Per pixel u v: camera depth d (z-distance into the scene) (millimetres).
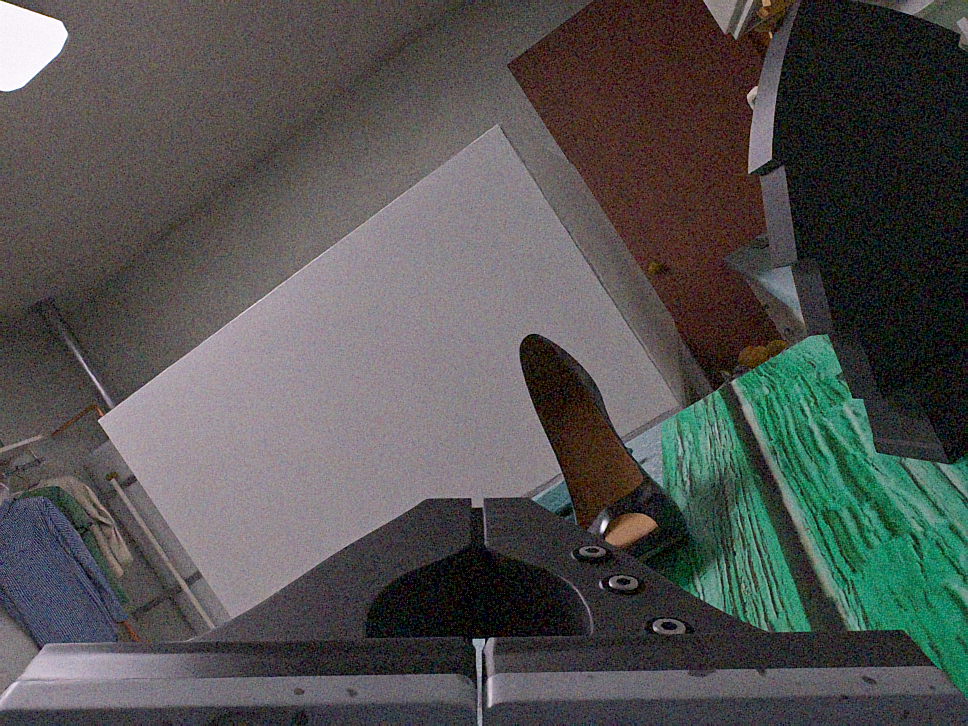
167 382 1706
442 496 1619
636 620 101
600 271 1525
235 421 1688
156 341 4397
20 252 3384
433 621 120
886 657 76
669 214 3570
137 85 2748
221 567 1758
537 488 1580
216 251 4236
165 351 4396
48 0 2115
